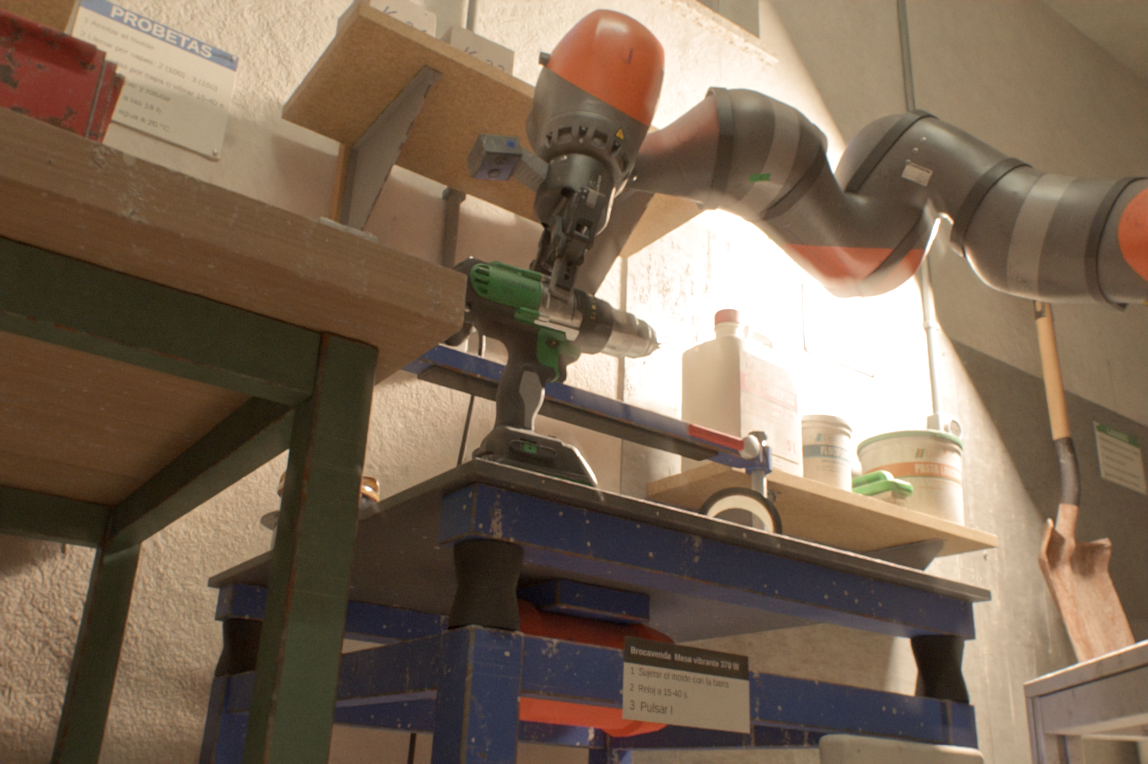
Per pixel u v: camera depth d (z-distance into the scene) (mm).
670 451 1252
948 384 2266
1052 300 1118
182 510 980
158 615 1195
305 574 620
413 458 1446
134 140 1336
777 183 1131
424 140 1470
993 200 1116
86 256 597
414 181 1579
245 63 1464
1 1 1106
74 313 589
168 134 1361
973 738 971
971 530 1819
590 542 770
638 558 792
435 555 958
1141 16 3183
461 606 713
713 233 1946
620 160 1022
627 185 1172
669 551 812
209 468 847
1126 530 2544
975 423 2285
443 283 664
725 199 1146
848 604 917
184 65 1403
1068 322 2677
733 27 2131
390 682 791
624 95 1033
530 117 1128
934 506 1803
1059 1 3143
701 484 1589
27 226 568
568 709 1017
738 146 1109
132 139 1335
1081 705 961
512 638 712
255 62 1474
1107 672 903
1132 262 1001
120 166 561
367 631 1203
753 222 1194
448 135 1456
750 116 1111
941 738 955
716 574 835
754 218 1182
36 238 580
